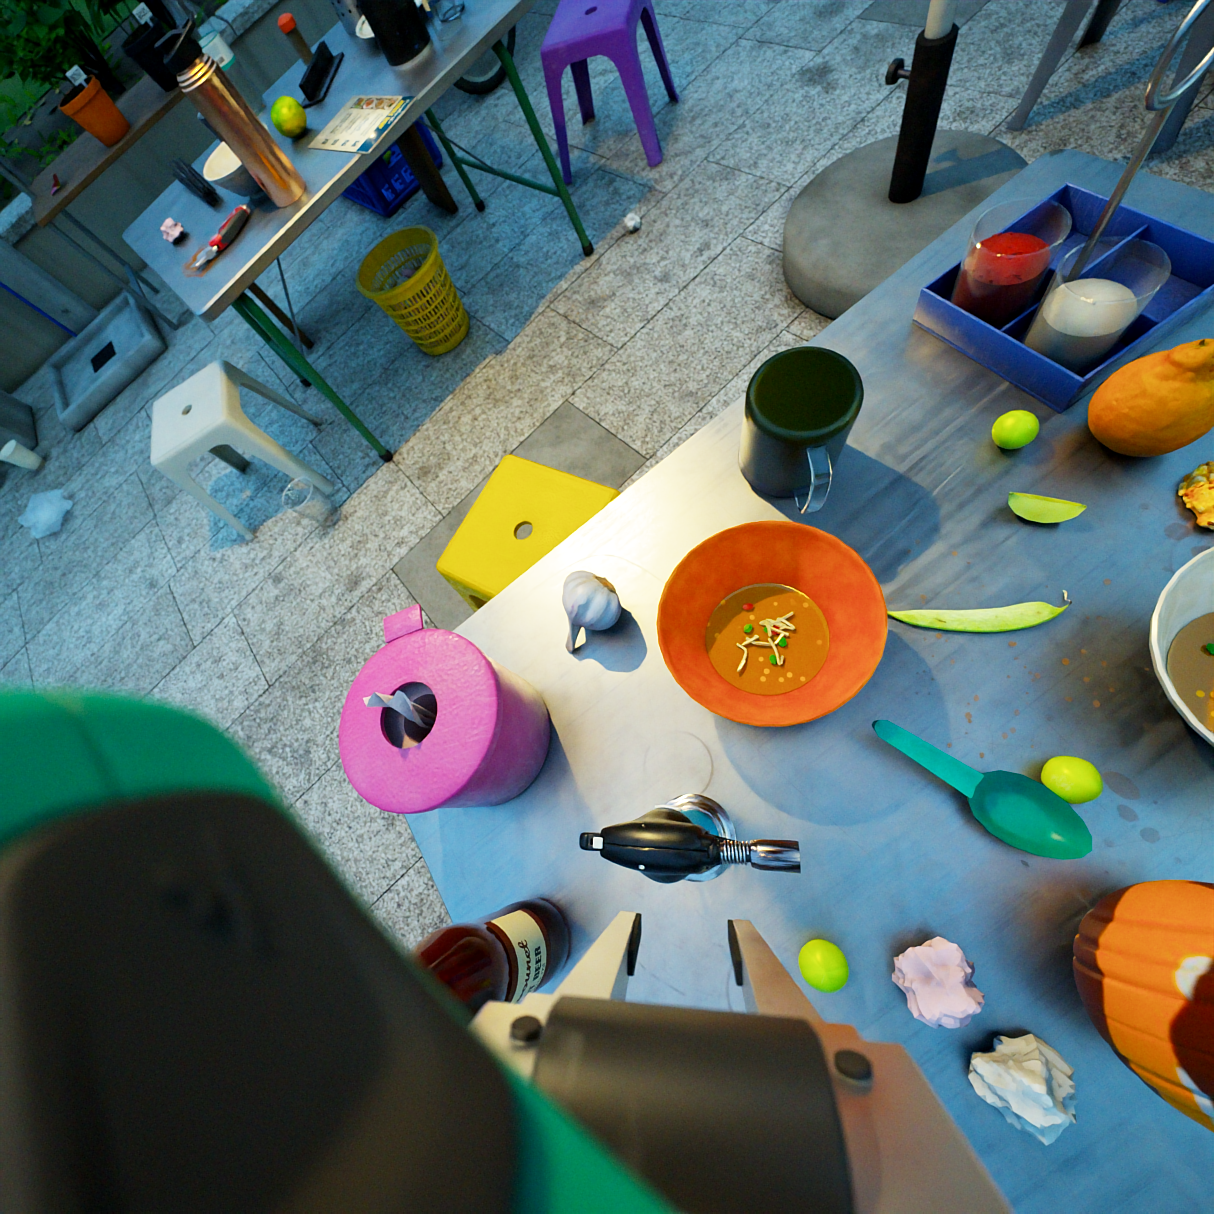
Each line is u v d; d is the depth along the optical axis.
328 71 1.130
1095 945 0.267
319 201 0.963
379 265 1.398
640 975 0.380
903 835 0.359
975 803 0.344
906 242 1.010
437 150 1.822
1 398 2.158
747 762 0.405
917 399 0.460
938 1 0.780
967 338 0.447
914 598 0.407
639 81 1.339
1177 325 0.402
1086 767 0.319
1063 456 0.407
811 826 0.377
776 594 0.423
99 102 1.604
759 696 0.399
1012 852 0.337
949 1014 0.298
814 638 0.403
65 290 2.147
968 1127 0.302
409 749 0.363
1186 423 0.344
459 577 0.834
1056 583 0.380
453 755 0.353
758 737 0.409
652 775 0.424
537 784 0.451
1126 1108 0.285
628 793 0.425
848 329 0.505
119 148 1.673
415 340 1.464
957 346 0.461
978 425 0.436
